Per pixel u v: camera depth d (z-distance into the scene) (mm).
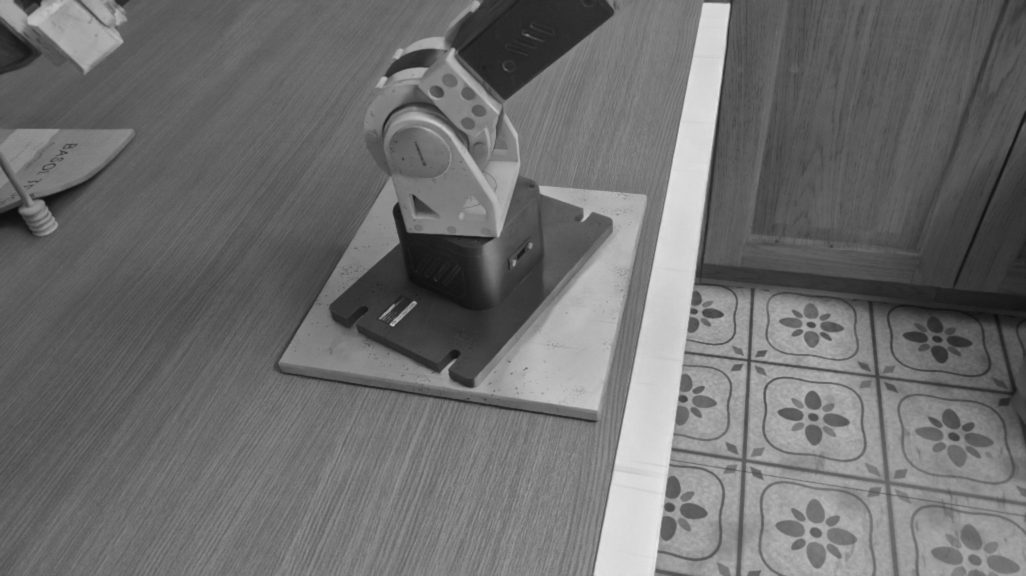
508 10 398
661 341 530
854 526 1254
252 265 619
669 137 696
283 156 727
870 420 1394
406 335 523
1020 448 1328
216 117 789
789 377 1477
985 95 1193
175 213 677
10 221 690
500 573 419
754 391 1461
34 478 489
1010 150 1249
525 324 524
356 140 736
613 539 430
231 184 702
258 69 855
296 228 648
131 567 440
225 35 923
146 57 900
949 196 1324
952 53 1163
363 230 621
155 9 996
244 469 481
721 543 1253
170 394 529
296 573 429
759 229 1474
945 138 1262
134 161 743
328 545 439
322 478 471
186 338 566
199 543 447
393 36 884
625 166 670
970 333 1515
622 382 504
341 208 662
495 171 535
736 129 1335
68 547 452
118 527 459
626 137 701
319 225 648
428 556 429
